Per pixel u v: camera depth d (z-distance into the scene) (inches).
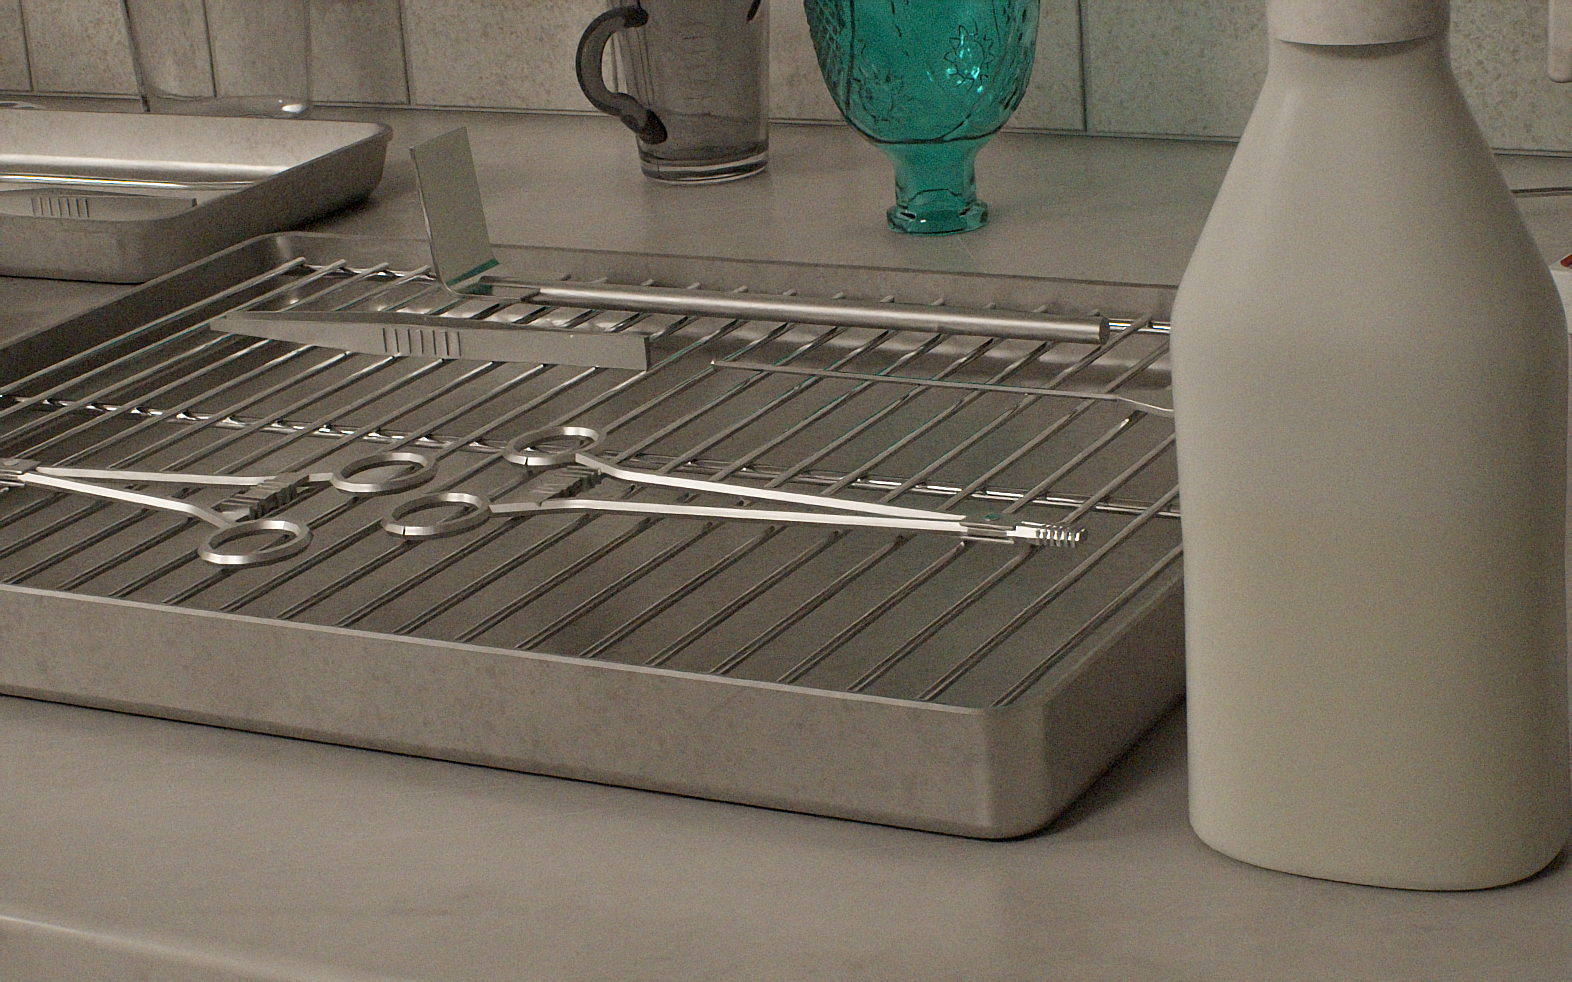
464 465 36.73
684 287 40.41
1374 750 25.03
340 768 29.24
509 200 48.87
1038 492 32.04
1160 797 27.36
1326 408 24.33
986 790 26.48
